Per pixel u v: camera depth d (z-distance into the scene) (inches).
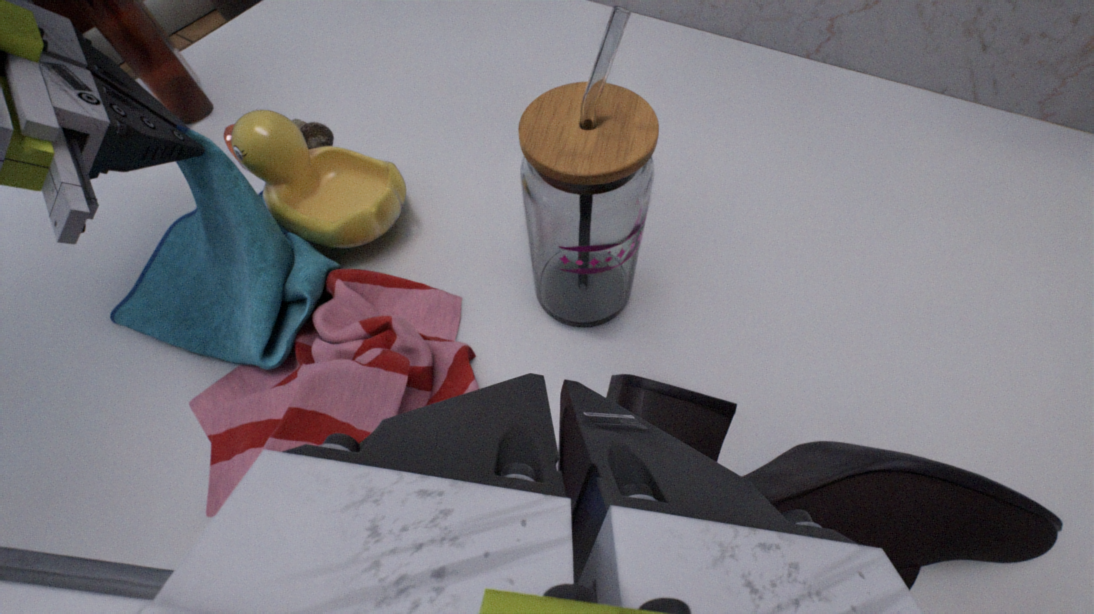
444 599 2.00
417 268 15.17
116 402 13.36
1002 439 11.55
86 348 14.32
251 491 2.24
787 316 13.57
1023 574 10.14
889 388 12.35
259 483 2.28
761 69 19.35
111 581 2.34
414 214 16.35
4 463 12.63
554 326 13.82
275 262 12.89
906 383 12.39
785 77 19.01
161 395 13.39
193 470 12.26
